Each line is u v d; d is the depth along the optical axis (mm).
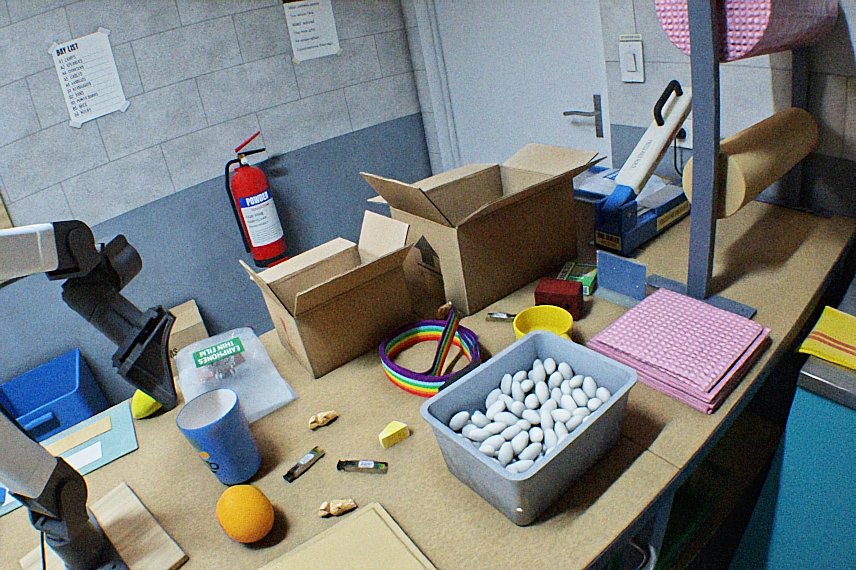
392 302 871
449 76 2151
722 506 1122
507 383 617
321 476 628
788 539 803
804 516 757
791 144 820
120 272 611
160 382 595
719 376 596
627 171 1007
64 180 1523
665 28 695
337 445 677
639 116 1394
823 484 705
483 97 2035
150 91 1613
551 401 572
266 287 757
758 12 561
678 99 1036
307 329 785
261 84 1850
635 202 982
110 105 1541
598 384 594
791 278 813
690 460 537
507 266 930
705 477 1218
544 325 819
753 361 651
